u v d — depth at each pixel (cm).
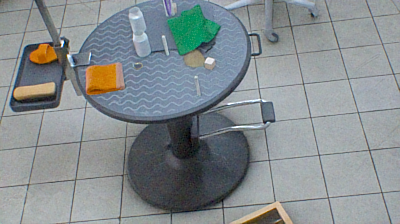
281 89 247.3
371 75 246.5
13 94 181.3
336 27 269.9
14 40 292.9
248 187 215.5
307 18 276.8
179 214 211.2
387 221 199.1
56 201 221.8
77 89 192.1
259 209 200.2
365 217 201.1
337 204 206.0
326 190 210.5
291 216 204.9
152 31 187.7
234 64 173.0
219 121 235.3
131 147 232.2
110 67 177.5
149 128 237.6
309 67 254.3
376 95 238.5
